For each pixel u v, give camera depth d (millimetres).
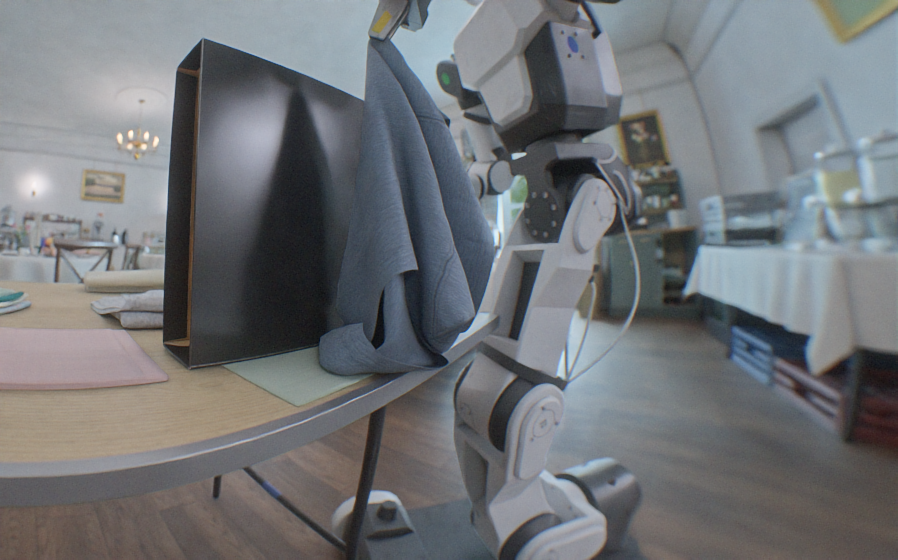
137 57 3731
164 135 6623
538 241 383
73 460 119
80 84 4372
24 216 5836
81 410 172
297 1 2643
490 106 456
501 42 374
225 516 717
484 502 321
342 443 1101
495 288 422
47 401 176
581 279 284
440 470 771
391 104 282
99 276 696
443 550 340
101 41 3356
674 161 1399
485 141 619
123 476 119
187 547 580
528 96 354
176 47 3527
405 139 269
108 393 203
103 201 6678
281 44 3377
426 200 237
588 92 286
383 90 288
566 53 290
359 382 222
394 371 218
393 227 236
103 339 321
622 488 192
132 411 180
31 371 209
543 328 307
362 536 440
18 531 526
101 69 3986
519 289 400
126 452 134
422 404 1323
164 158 7422
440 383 1530
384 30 294
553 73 307
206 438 153
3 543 465
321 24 2943
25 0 2519
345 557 348
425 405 1305
